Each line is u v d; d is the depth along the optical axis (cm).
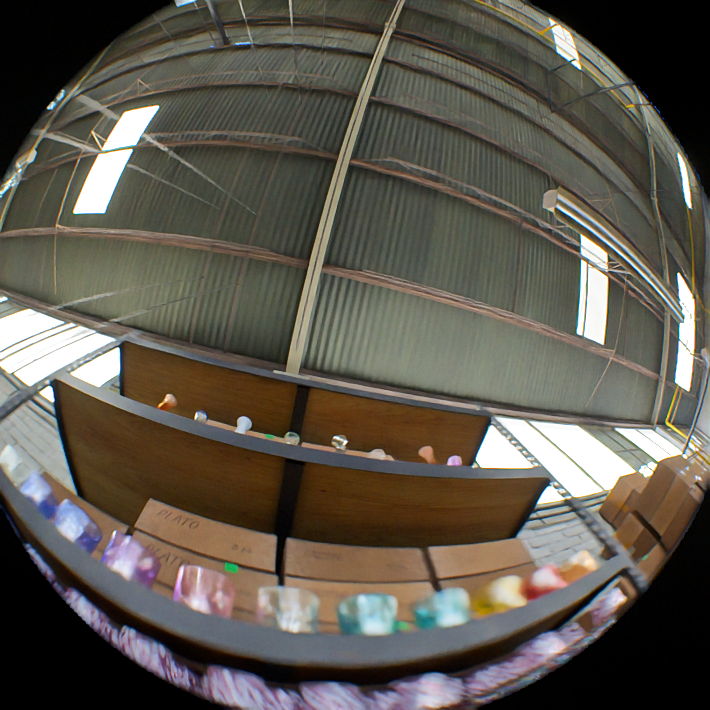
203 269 284.3
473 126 318.0
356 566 54.0
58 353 168.8
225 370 100.1
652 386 388.4
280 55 279.2
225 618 21.3
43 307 236.4
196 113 271.4
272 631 21.6
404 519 70.2
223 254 287.1
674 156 267.6
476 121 288.1
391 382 312.4
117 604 20.1
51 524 17.7
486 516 73.4
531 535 118.3
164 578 35.2
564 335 310.1
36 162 212.0
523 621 23.1
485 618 25.5
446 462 115.7
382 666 26.1
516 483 71.6
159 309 278.4
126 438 59.4
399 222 309.2
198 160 277.6
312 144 293.9
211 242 257.6
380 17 276.8
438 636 23.2
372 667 25.9
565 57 254.2
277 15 259.3
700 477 45.9
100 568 18.1
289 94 285.7
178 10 168.7
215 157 279.2
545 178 332.9
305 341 299.2
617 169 367.3
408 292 309.2
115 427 58.5
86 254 260.0
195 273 283.4
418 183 307.1
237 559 47.6
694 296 450.7
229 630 19.6
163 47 241.9
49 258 247.0
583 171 348.9
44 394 115.9
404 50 302.4
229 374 100.5
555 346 338.1
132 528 66.3
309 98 289.6
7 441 57.6
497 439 253.4
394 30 293.4
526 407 335.5
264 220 291.7
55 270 251.7
